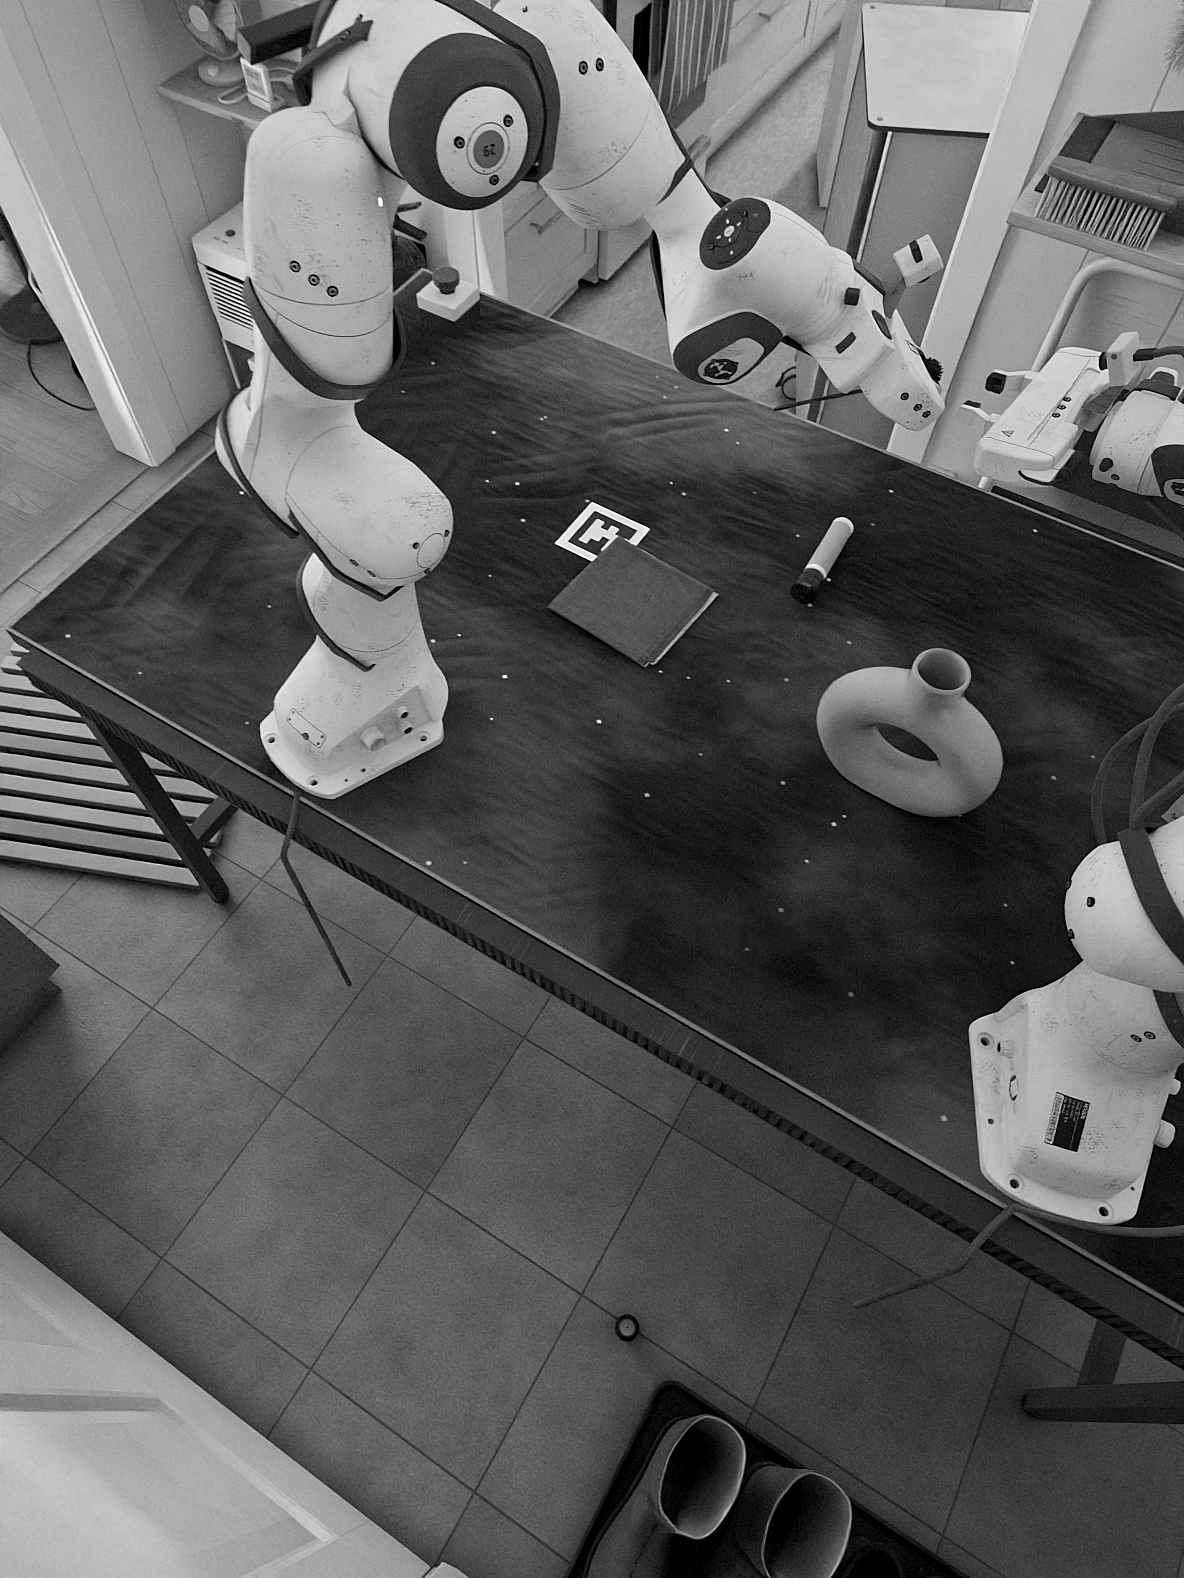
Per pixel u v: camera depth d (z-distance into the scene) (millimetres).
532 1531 1477
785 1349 1598
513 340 1589
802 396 2472
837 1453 1529
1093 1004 862
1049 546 1379
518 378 1543
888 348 982
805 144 3374
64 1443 964
